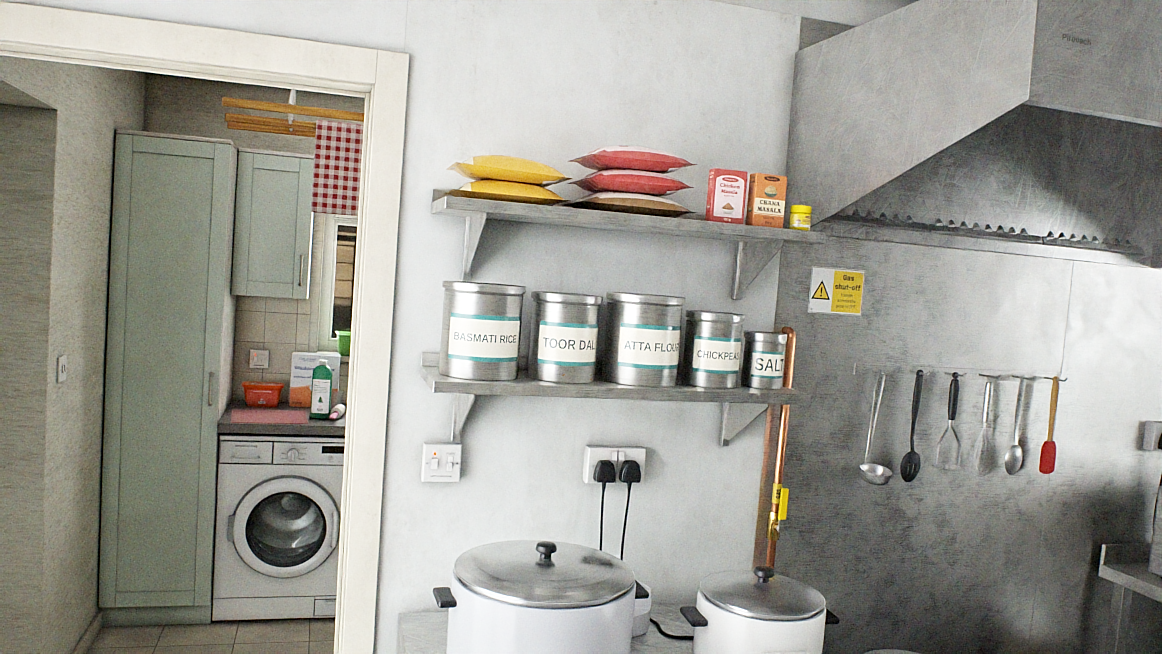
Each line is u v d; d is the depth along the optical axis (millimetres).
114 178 3532
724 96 2152
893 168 1786
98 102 3252
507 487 2084
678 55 2110
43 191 2777
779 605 1719
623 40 2070
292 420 3870
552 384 1845
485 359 1816
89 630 3487
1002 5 1509
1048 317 2480
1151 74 1511
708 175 2157
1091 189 2435
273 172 3948
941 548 2444
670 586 2223
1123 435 2595
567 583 1633
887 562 2398
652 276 2139
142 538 3681
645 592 1779
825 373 2294
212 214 3646
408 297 1983
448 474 2013
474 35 1974
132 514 3662
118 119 3577
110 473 3620
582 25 2040
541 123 2033
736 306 2208
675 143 2127
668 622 2071
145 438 3652
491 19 1981
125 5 1776
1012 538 2511
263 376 4302
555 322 1872
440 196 1973
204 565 3754
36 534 2854
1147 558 2622
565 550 1807
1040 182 2384
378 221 1938
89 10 1759
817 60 2090
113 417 3606
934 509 2426
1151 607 2687
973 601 2491
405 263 1975
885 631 2416
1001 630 2529
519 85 2011
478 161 1806
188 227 3630
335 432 3827
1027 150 2364
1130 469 2614
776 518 2234
